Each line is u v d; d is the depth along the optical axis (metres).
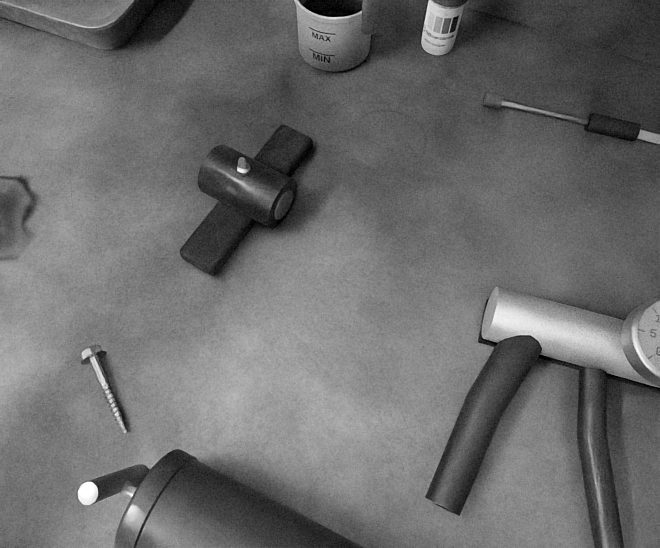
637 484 0.330
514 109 0.463
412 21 0.511
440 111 0.462
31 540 0.316
